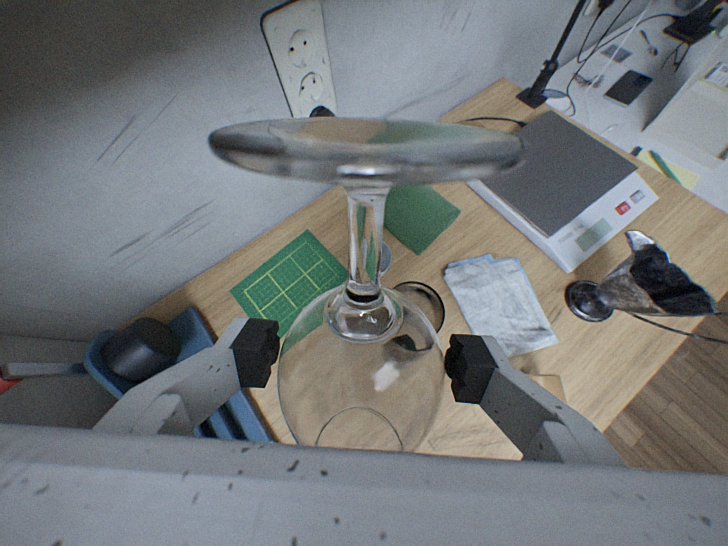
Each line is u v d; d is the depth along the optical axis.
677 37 0.816
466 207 0.501
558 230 0.429
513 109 0.590
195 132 0.317
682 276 0.315
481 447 0.357
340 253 0.481
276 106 0.356
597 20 0.757
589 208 0.451
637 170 0.509
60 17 0.200
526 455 0.068
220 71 0.288
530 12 0.543
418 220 0.491
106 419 0.057
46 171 0.260
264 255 0.489
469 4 0.431
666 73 0.770
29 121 0.229
